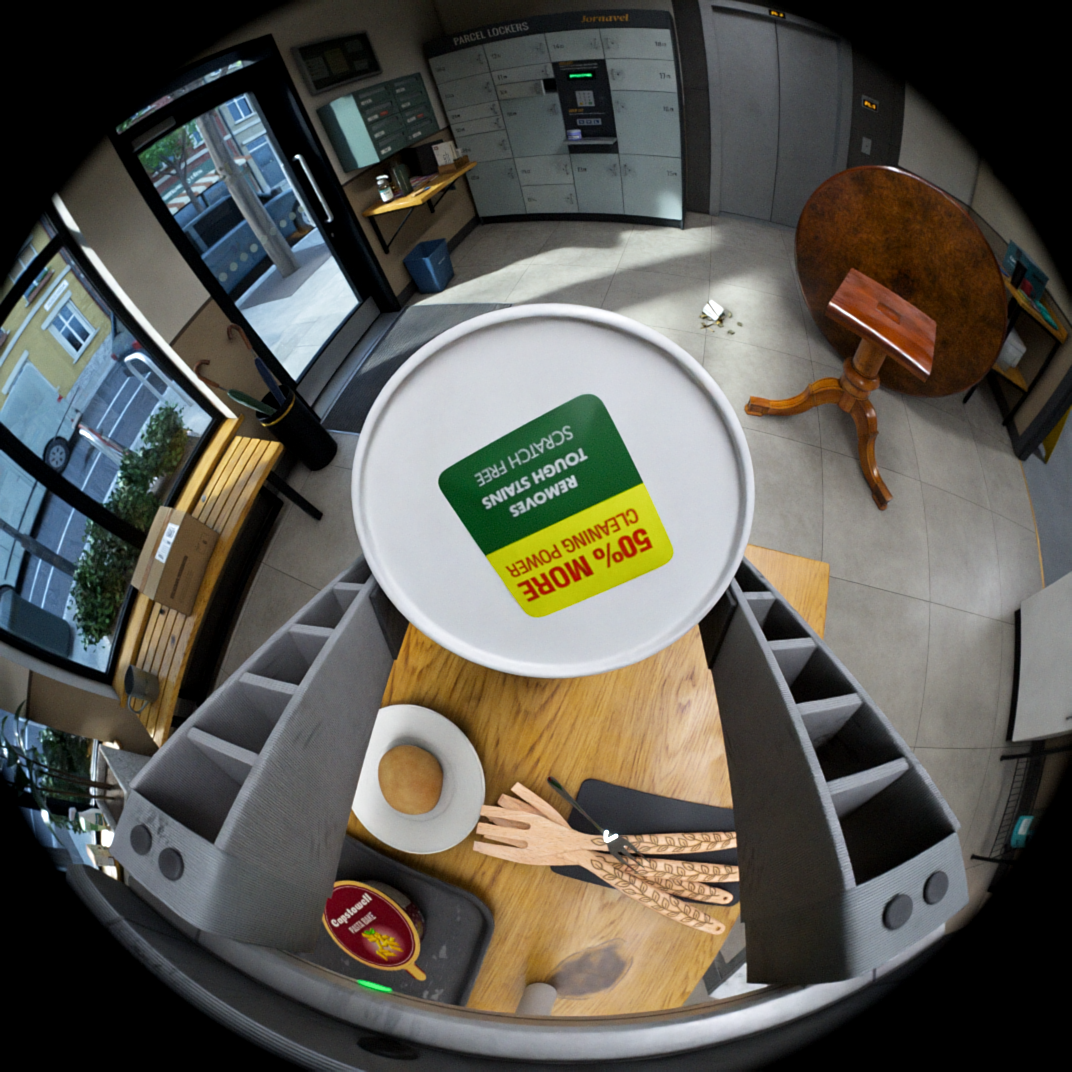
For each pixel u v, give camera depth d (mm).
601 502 64
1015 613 944
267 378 1582
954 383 1179
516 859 355
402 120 1447
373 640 72
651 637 76
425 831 391
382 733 451
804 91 1163
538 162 2249
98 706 949
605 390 57
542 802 384
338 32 777
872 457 1351
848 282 1027
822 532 1383
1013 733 673
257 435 1758
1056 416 779
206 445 1589
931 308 1066
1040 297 591
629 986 262
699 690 423
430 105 1543
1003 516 1148
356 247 2007
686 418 58
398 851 390
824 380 1373
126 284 799
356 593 72
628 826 368
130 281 811
